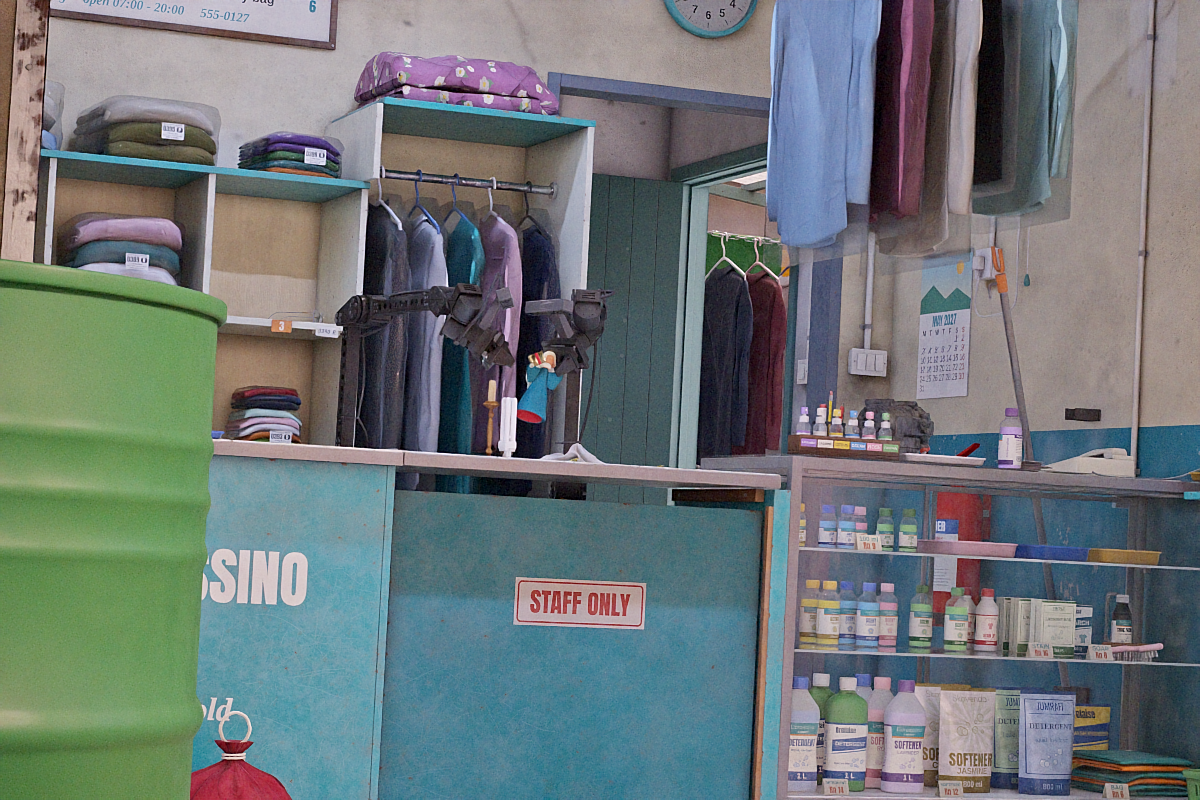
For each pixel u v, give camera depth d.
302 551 5.512
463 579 5.662
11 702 1.758
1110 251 7.101
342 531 5.545
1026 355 7.464
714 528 5.881
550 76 7.815
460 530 5.663
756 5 8.074
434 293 5.941
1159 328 6.863
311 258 7.525
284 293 7.493
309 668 5.510
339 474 5.546
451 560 5.654
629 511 5.807
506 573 5.698
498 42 7.763
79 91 7.308
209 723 5.429
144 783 1.868
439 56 7.293
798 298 8.835
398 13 7.653
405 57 7.238
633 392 9.679
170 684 1.904
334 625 5.532
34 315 1.770
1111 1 7.179
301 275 7.513
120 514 1.833
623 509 5.802
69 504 1.791
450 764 5.639
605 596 5.780
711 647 5.869
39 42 3.952
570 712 5.742
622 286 9.676
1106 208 7.133
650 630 5.817
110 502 1.820
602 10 7.887
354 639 5.547
